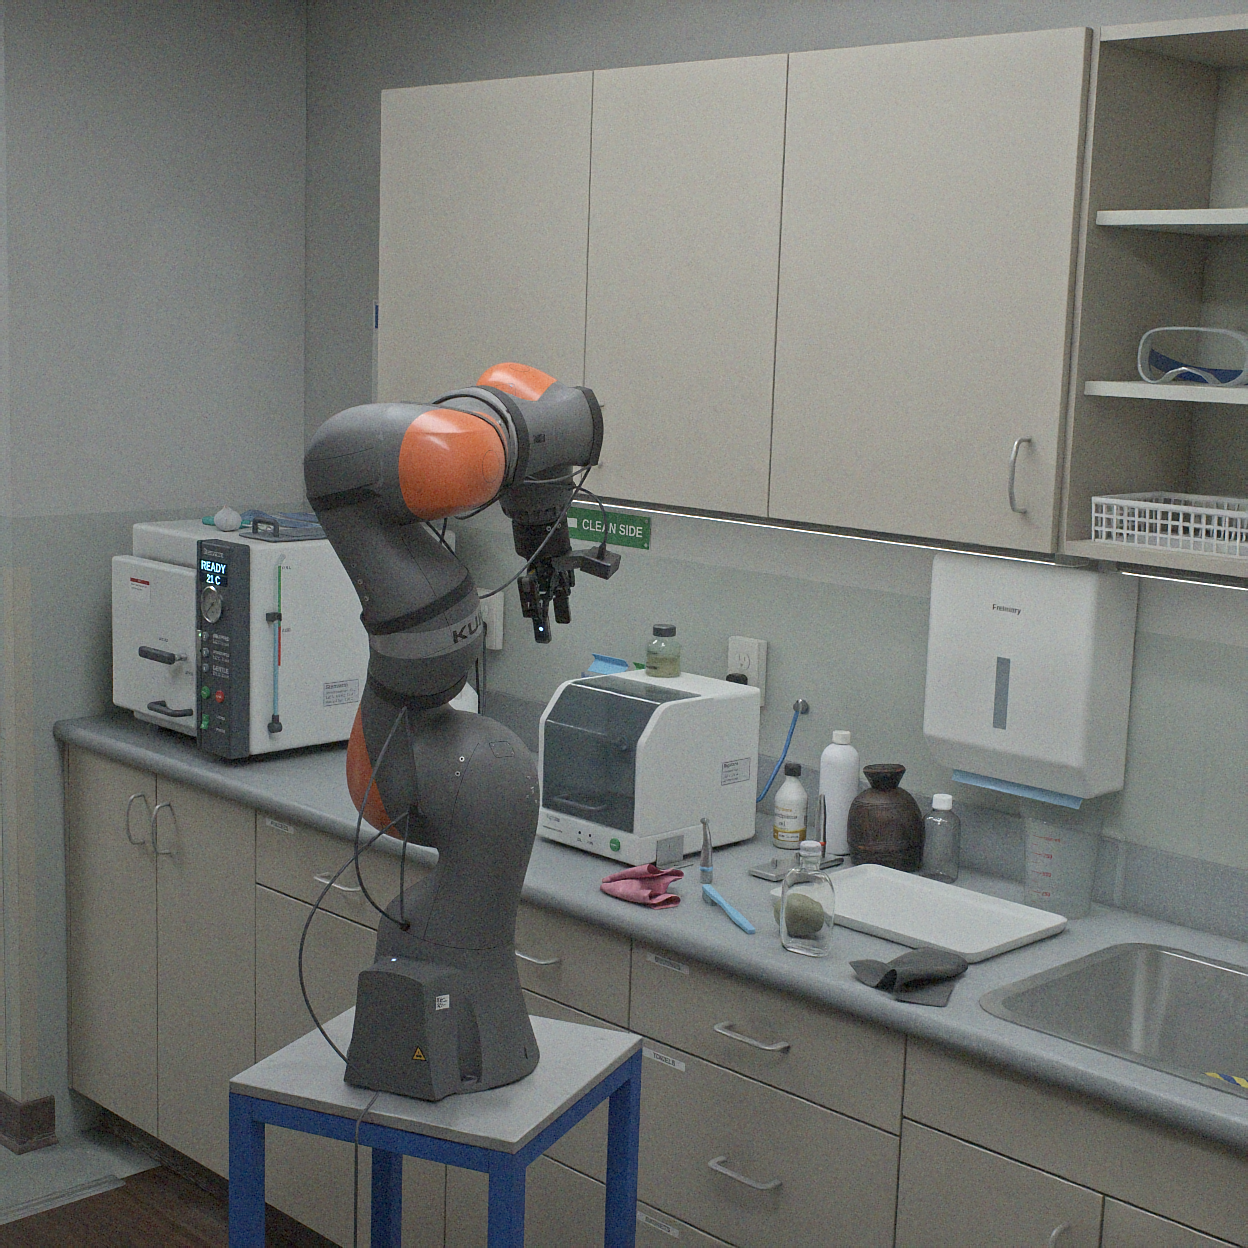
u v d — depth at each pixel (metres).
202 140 4.068
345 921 3.381
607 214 3.147
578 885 2.980
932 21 3.073
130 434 4.043
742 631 3.472
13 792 3.977
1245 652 2.791
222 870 3.644
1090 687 2.836
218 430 4.190
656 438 3.114
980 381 2.669
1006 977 2.624
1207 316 2.778
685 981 2.805
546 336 3.274
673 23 3.460
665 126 3.041
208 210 4.101
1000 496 2.663
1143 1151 2.292
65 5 3.816
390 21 4.012
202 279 4.113
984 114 2.627
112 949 3.960
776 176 2.892
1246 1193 2.201
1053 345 2.583
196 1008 3.752
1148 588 2.892
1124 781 2.949
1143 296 2.672
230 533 3.754
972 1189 2.474
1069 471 2.604
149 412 4.067
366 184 4.114
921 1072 2.515
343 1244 3.471
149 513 4.099
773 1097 2.703
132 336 4.016
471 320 3.405
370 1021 2.354
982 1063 2.445
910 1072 2.528
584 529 3.731
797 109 2.853
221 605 3.587
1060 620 2.850
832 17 3.211
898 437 2.776
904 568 3.206
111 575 4.056
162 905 3.807
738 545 3.460
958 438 2.703
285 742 3.703
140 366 4.038
